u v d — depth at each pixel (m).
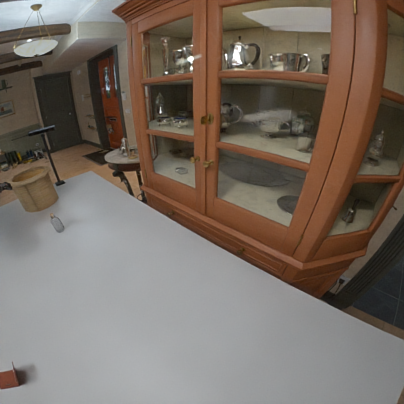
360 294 1.042
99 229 0.782
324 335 0.413
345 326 0.425
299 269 0.613
